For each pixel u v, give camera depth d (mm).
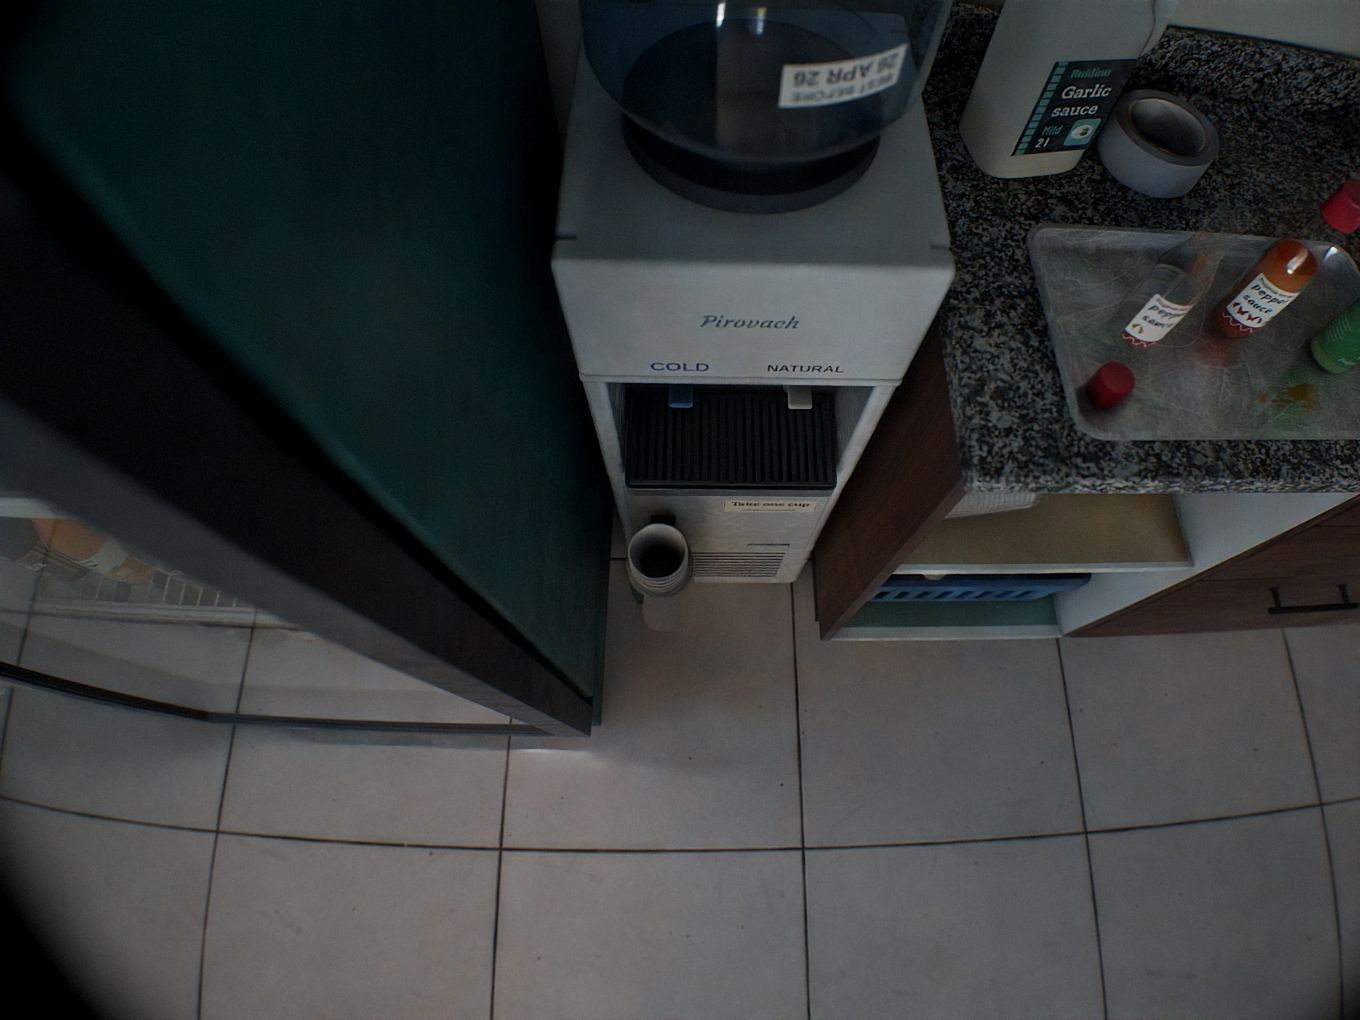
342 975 1120
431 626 443
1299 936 1197
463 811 1246
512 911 1183
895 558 839
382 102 355
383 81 355
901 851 1254
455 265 482
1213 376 621
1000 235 675
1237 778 1322
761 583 1444
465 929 1166
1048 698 1376
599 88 635
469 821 1239
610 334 636
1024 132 645
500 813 1248
